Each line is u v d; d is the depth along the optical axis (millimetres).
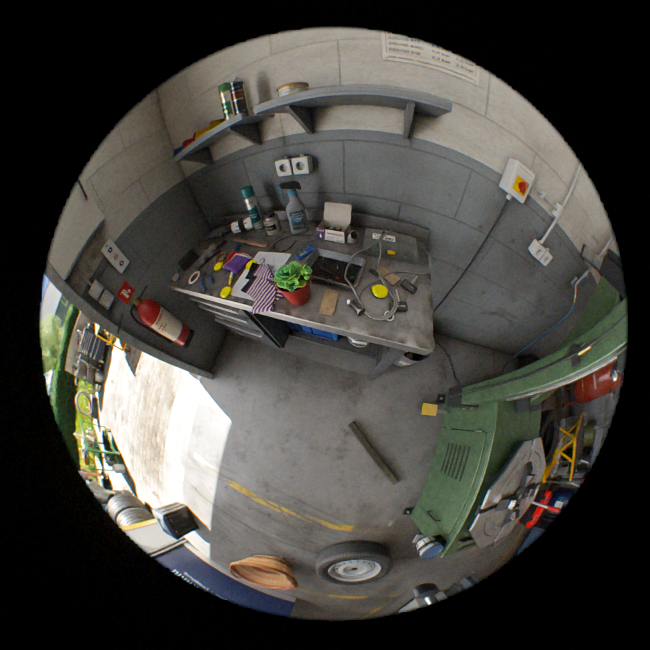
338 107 242
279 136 369
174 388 1167
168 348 796
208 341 1207
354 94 133
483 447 467
